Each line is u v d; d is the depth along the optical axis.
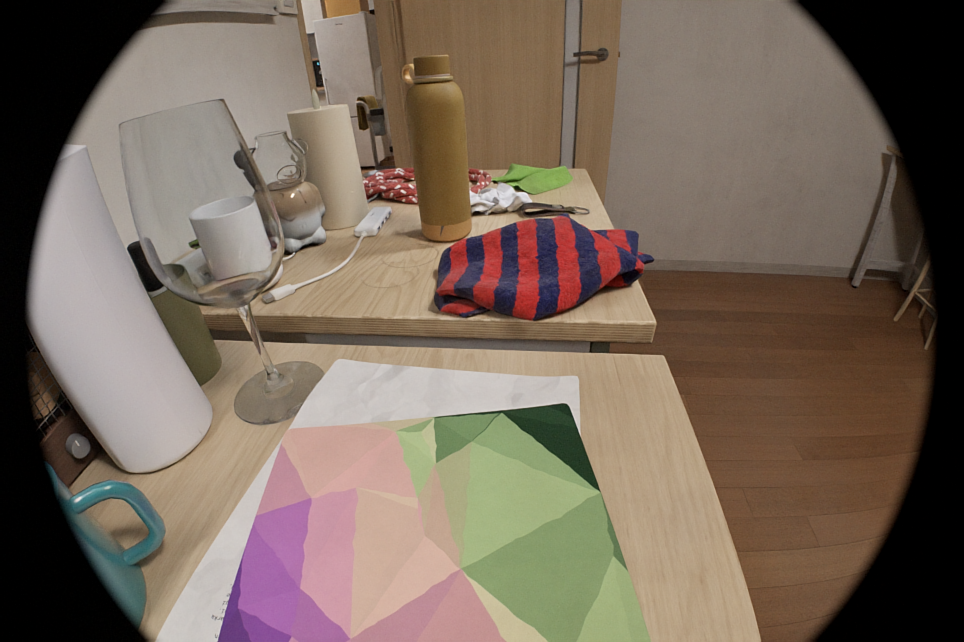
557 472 0.252
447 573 0.203
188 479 0.256
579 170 0.826
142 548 0.188
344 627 0.181
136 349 0.226
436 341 0.409
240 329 0.415
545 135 1.619
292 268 0.486
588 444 0.271
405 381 0.332
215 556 0.211
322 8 3.687
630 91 1.576
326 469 0.261
